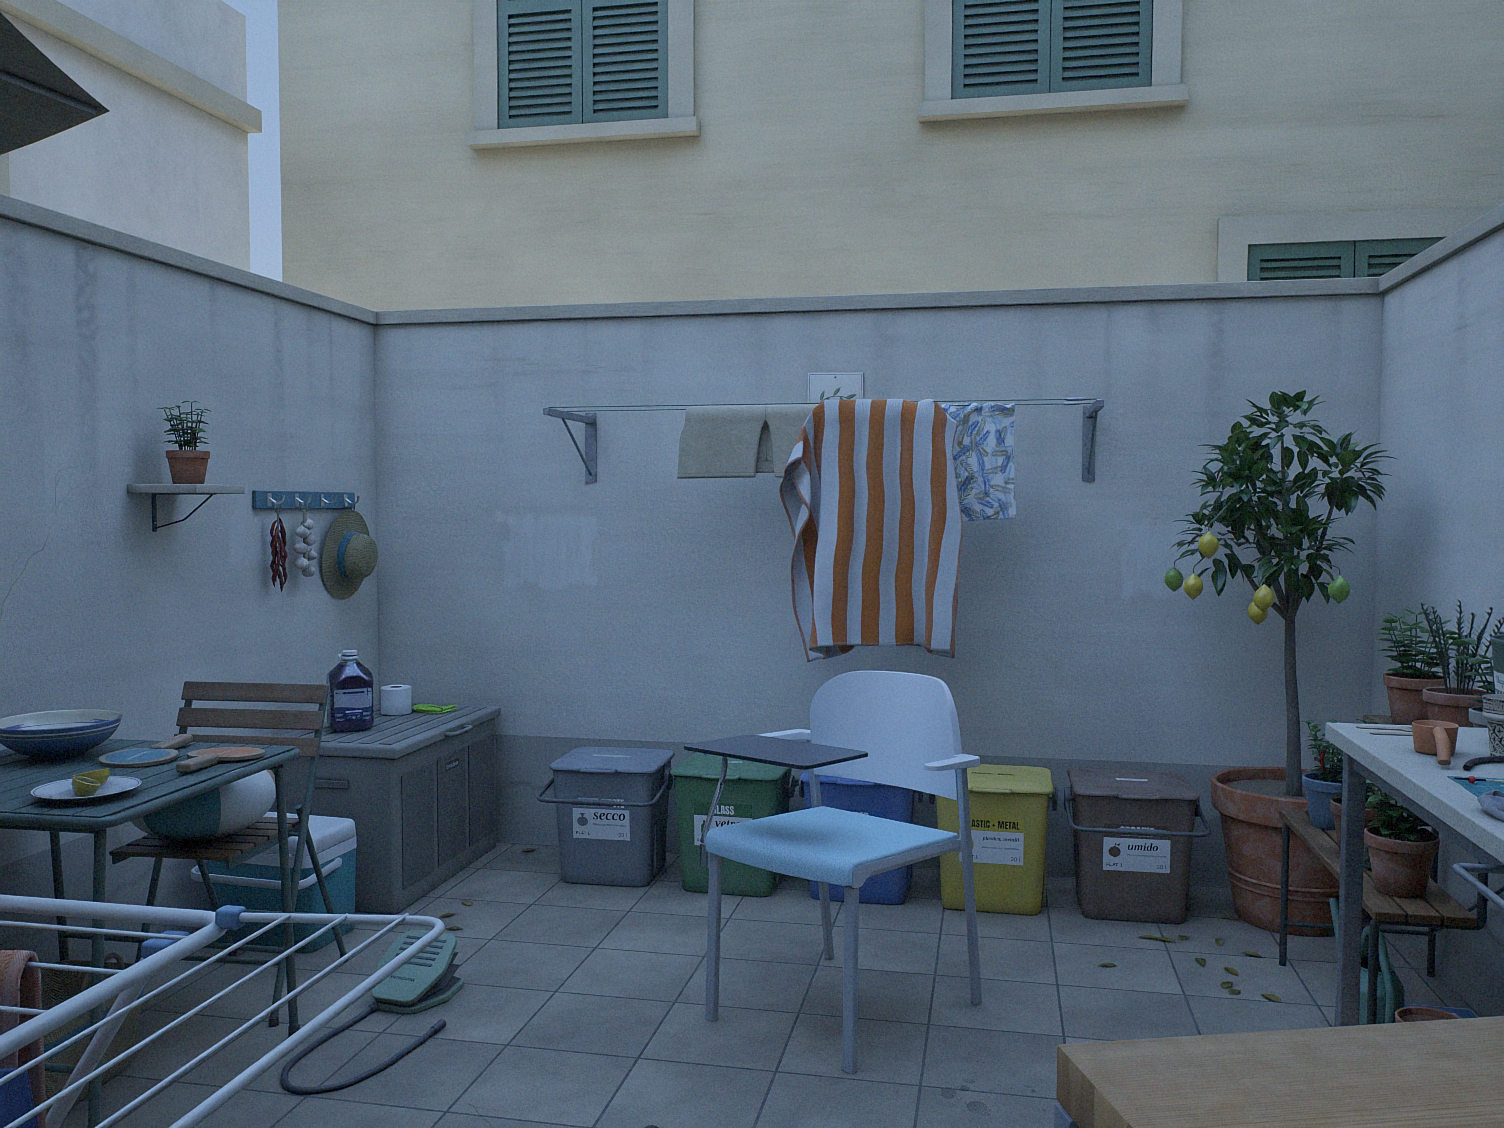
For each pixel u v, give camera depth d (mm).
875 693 3340
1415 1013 2375
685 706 4518
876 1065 2824
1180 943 3617
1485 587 3102
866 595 3892
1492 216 3037
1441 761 2050
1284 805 3604
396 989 3128
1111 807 3776
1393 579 3820
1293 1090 658
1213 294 4051
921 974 3374
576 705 4606
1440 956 3380
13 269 2976
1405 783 2003
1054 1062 2841
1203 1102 645
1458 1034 729
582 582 4576
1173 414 4115
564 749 4624
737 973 3379
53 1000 2853
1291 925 3432
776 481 4405
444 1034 2985
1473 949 3149
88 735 2743
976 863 3876
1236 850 3777
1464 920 2551
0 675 2953
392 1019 3072
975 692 4297
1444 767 2061
